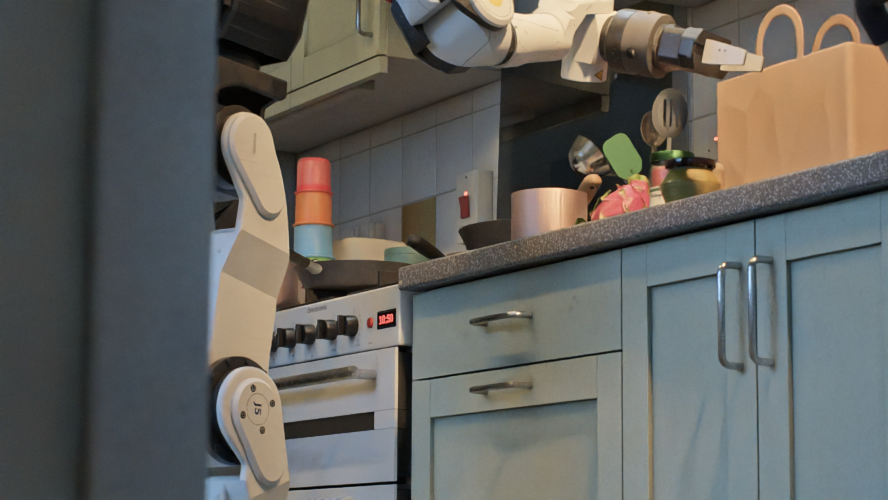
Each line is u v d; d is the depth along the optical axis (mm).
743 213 2748
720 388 2812
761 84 3179
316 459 3733
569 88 4230
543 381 3169
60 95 849
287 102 4616
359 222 4962
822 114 3052
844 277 2615
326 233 4420
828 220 2637
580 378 3085
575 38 3027
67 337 838
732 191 2765
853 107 3004
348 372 3525
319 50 4518
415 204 4737
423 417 3471
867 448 2556
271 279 2919
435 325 3460
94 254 834
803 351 2672
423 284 3456
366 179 4949
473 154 4535
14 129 837
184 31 862
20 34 843
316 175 4433
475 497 3327
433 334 3463
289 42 2940
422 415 3474
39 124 843
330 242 4427
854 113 3003
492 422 3300
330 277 3899
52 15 851
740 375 2764
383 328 3568
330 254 4423
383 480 3517
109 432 826
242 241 2868
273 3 2904
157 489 833
